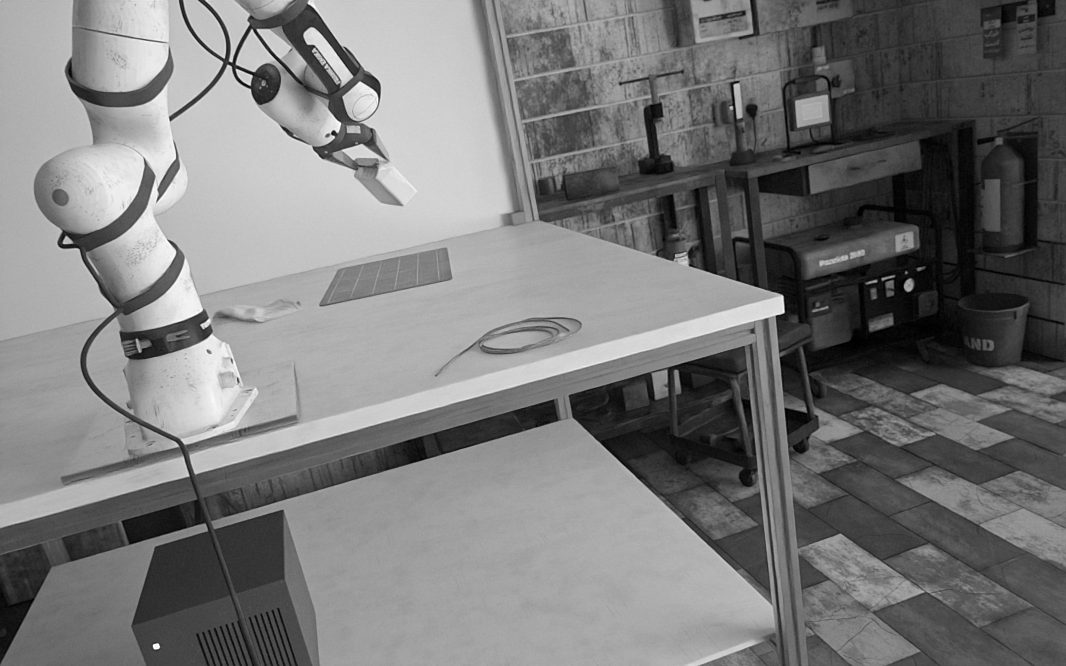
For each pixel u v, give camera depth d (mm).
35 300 2143
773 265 2999
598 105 2930
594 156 2973
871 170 2864
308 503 2360
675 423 2590
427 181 2345
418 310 1603
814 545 2107
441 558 1937
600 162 2985
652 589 1670
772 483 1350
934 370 3003
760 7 2876
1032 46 2622
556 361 1177
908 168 2906
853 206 3339
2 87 2006
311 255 2308
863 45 3173
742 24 2873
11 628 2462
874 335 3454
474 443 2657
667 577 1700
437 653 1603
